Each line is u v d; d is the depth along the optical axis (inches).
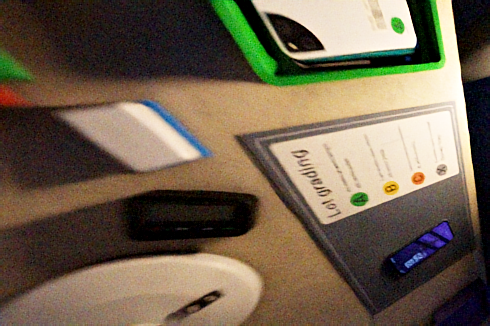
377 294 13.81
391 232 12.63
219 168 7.28
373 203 11.20
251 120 7.32
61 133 5.33
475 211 17.10
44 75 4.94
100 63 5.30
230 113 6.96
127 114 5.34
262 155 7.76
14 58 4.68
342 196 10.08
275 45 6.92
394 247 13.20
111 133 5.30
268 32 6.72
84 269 6.11
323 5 6.59
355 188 10.31
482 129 57.37
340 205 10.18
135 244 6.76
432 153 12.31
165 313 7.07
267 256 9.18
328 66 7.72
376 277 13.22
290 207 9.02
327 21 6.78
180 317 7.36
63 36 4.91
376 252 12.51
